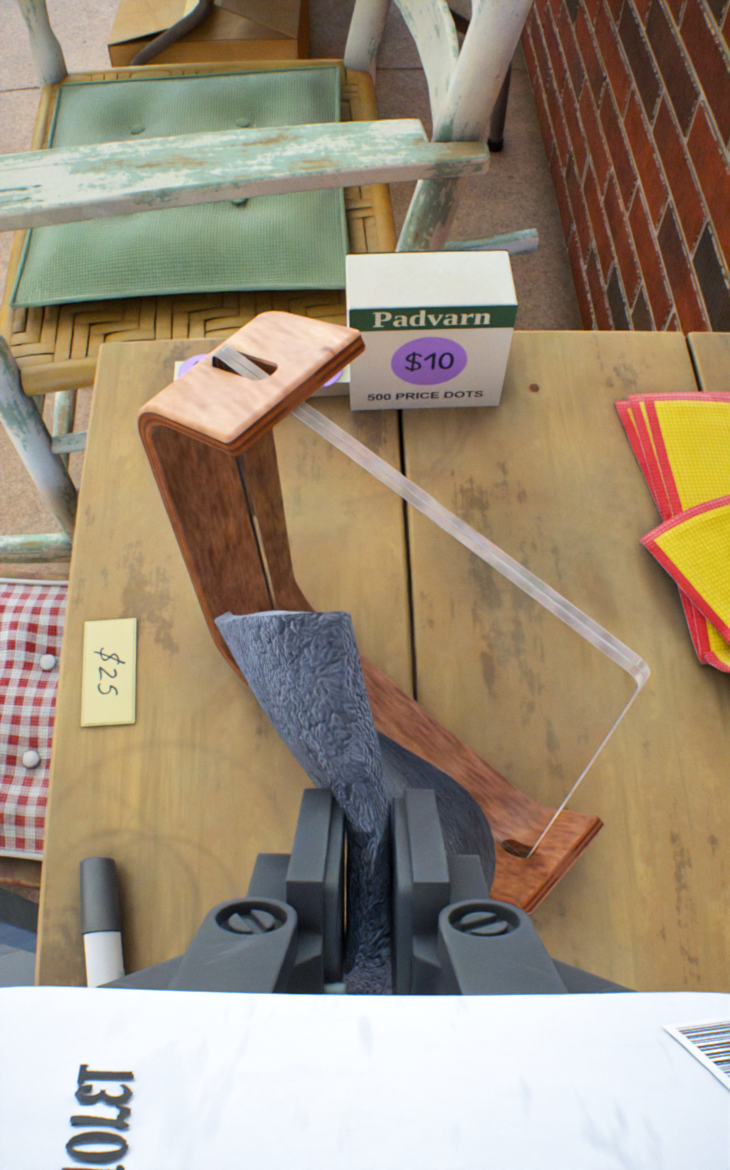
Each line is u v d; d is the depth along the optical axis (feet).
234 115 3.480
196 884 1.256
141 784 1.317
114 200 2.334
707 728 1.351
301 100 3.495
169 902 1.245
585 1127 0.222
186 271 3.134
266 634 0.551
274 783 1.319
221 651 1.326
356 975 0.528
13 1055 0.255
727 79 2.743
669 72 3.253
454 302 1.382
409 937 0.428
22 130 5.637
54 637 3.216
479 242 4.782
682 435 1.546
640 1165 0.206
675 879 1.256
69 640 1.413
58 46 3.680
